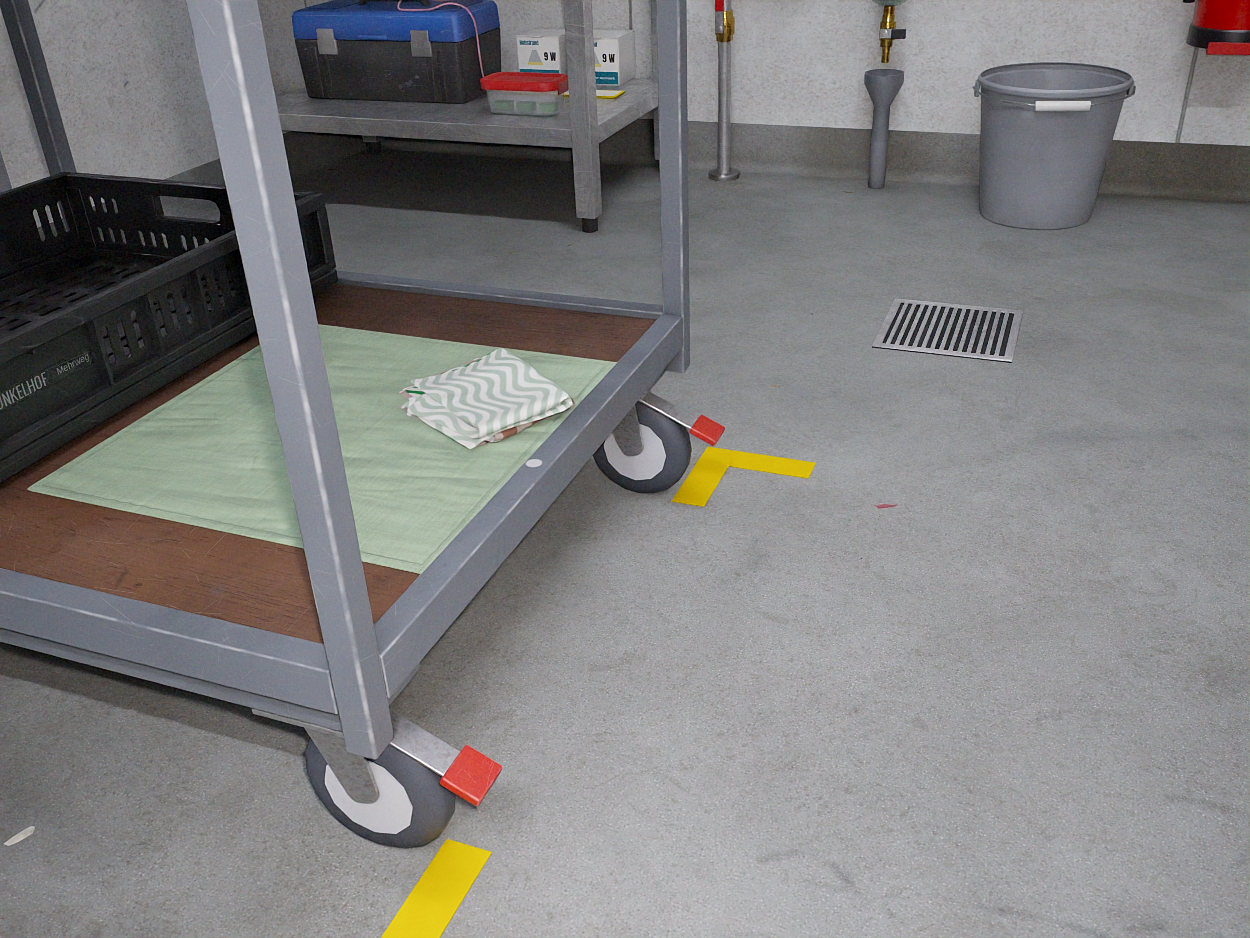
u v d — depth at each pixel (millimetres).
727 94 2438
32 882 875
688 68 2523
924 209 2272
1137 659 1051
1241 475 1330
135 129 2213
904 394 1550
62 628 829
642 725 999
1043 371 1596
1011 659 1058
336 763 843
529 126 2168
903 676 1043
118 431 1076
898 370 1618
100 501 959
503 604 1164
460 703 1034
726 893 839
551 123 2183
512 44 2648
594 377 1138
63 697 1064
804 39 2403
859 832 885
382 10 2347
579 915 827
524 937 813
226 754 988
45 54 2001
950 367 1620
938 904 824
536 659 1084
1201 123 2208
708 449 1434
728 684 1042
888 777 934
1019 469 1362
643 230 2226
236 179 577
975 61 2302
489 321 1283
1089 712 992
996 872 847
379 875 866
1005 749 957
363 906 842
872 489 1335
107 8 2110
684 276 1238
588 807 918
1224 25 1979
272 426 1070
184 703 1049
